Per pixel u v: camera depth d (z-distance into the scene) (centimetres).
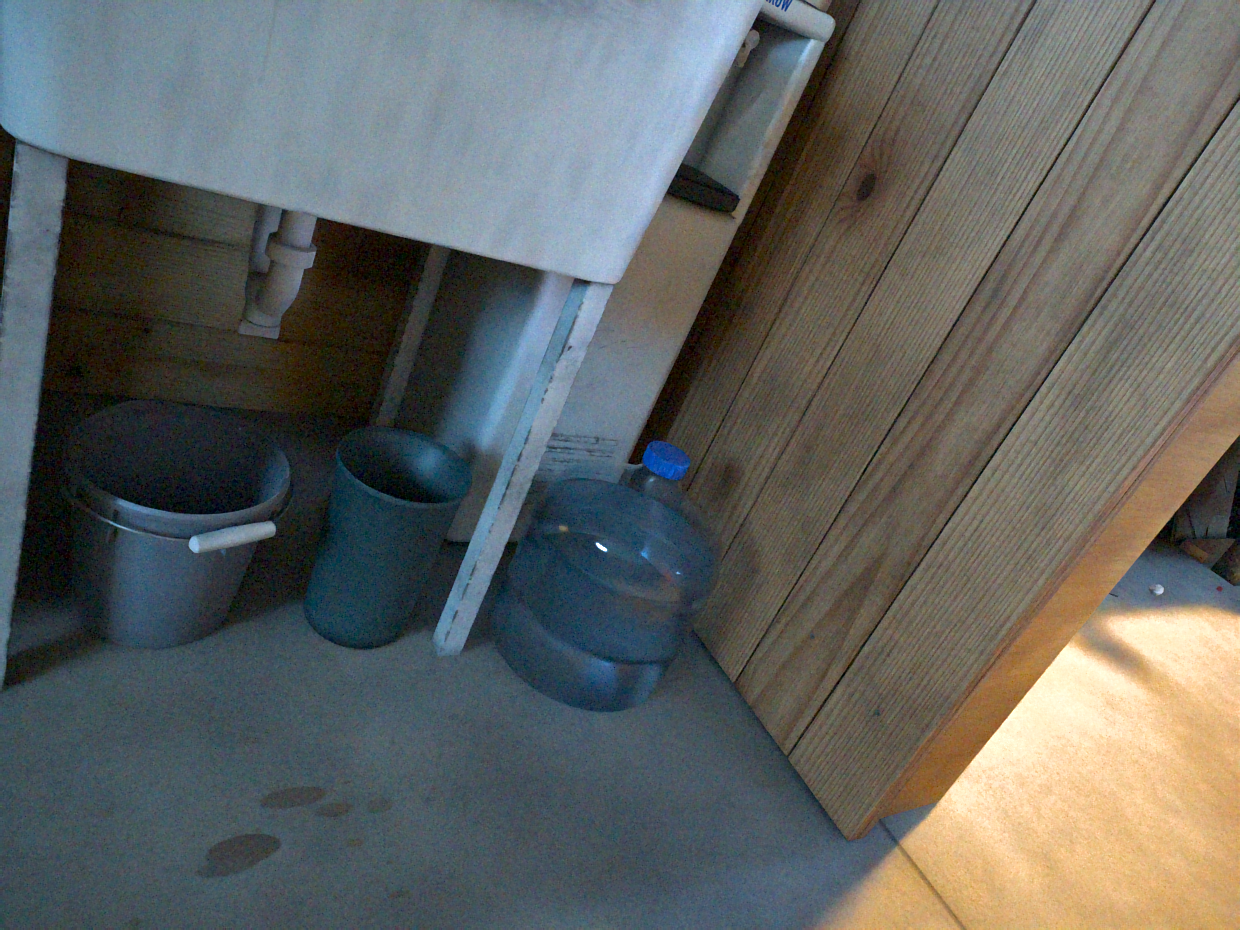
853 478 116.0
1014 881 120.9
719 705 127.6
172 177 65.1
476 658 115.5
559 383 96.3
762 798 114.7
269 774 89.0
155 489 104.1
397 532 99.2
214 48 61.3
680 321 128.5
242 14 60.8
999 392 100.1
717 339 139.9
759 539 129.1
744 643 129.9
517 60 71.3
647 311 124.4
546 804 99.7
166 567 89.6
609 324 122.5
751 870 103.6
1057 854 129.9
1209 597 269.0
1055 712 166.9
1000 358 100.4
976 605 100.5
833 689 116.6
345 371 148.6
